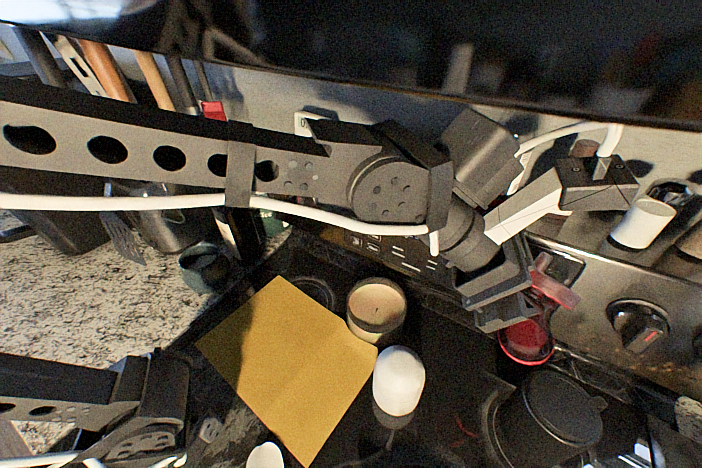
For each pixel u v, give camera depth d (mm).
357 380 494
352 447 426
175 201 172
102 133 149
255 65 86
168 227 678
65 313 614
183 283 663
